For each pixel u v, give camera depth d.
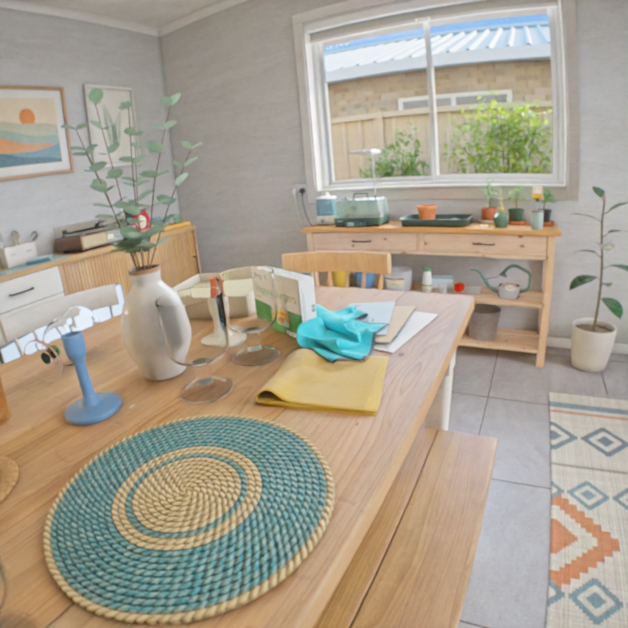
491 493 1.339
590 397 1.796
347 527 0.370
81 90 2.474
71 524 0.375
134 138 2.931
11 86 2.026
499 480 1.396
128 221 0.675
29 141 2.212
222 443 0.508
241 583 0.311
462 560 0.629
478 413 1.820
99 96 0.566
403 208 2.572
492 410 1.827
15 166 2.160
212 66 2.847
